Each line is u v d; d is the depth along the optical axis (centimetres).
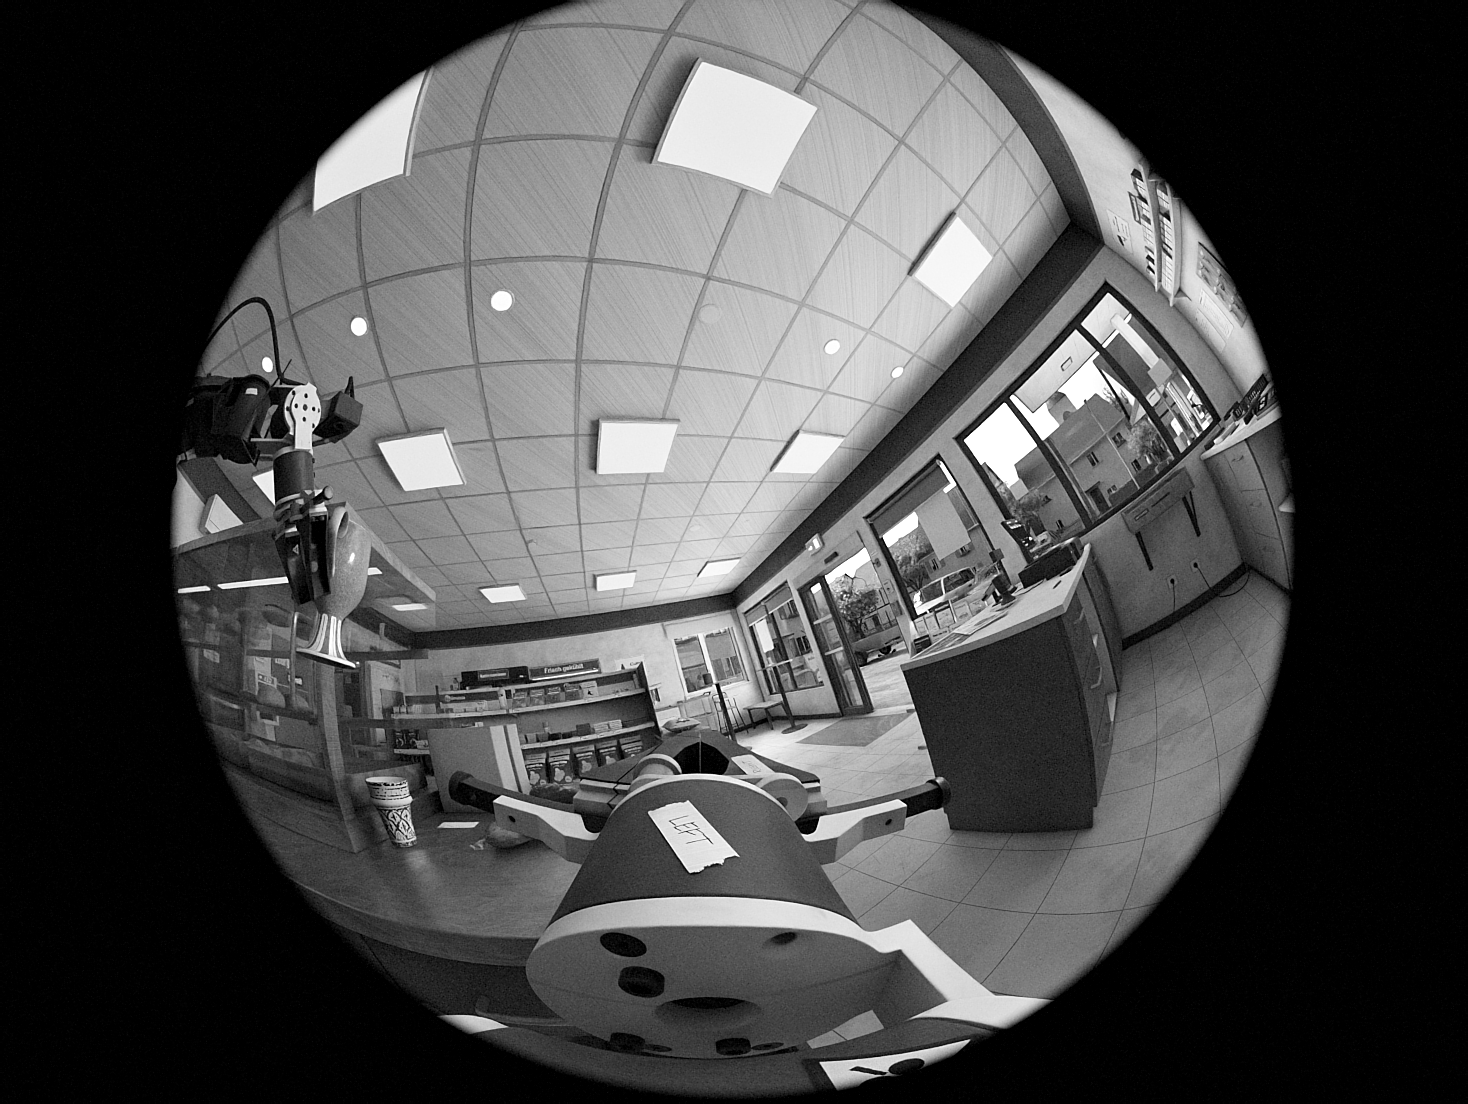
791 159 80.4
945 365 238.7
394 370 103.6
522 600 433.9
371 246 41.3
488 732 48.1
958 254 130.4
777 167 84.1
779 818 5.6
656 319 153.7
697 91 43.3
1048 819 50.5
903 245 130.7
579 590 462.9
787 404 247.5
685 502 336.7
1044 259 119.3
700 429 247.1
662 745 13.3
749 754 12.5
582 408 192.2
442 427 153.8
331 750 14.2
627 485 281.3
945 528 281.4
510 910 11.7
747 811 5.4
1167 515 86.0
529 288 110.4
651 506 324.0
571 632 551.9
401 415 128.5
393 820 17.0
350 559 18.8
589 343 152.9
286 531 11.7
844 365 220.9
